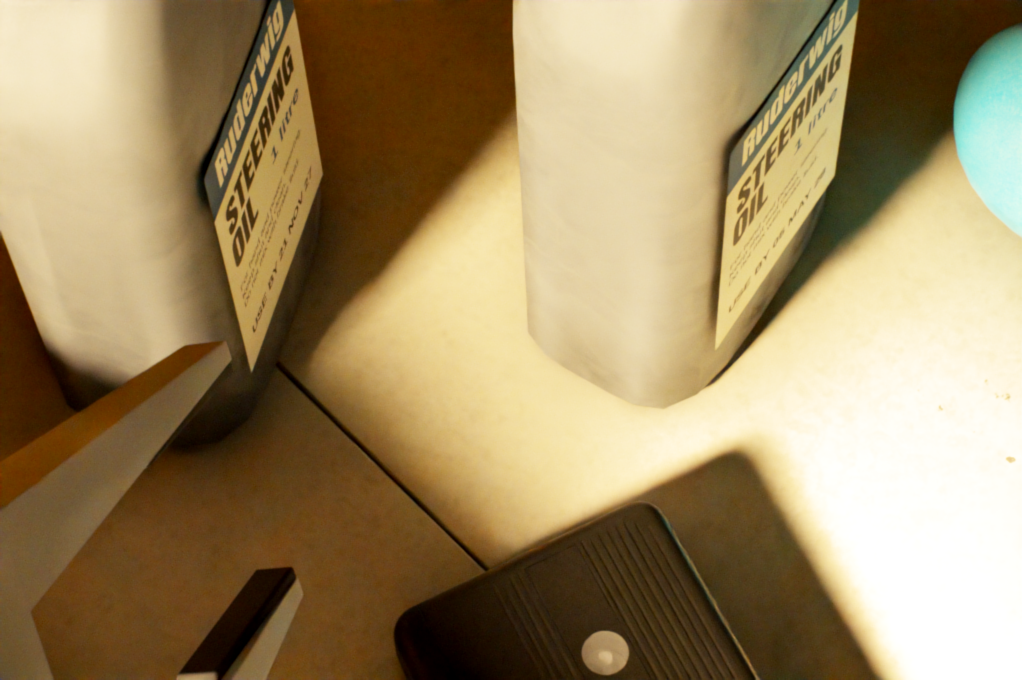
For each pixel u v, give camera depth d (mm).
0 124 688
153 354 780
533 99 717
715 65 683
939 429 834
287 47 765
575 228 760
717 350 823
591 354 821
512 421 838
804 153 787
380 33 898
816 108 773
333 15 901
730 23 679
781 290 855
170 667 807
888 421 835
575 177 736
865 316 850
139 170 693
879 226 864
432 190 873
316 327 853
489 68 891
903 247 860
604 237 754
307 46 897
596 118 704
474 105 886
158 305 754
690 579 783
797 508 824
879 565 815
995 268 856
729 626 779
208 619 813
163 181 704
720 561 817
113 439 397
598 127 707
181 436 826
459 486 829
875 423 835
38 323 791
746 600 812
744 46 688
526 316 853
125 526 826
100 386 809
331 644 809
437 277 860
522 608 780
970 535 819
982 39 892
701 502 825
